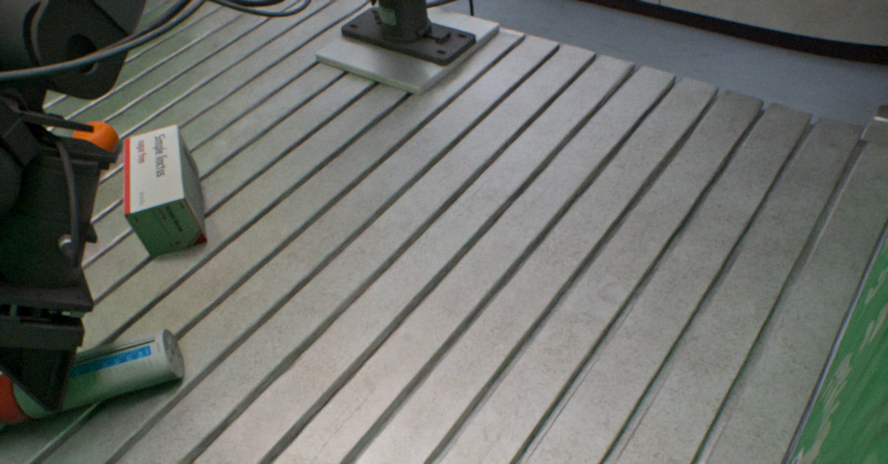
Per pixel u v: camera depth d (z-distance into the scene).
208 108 0.801
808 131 0.687
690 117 0.699
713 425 0.480
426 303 0.564
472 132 0.715
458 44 0.796
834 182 0.616
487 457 0.466
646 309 0.539
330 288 0.585
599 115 0.714
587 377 0.501
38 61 0.385
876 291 0.454
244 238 0.637
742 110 0.700
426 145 0.708
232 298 0.587
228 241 0.643
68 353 0.468
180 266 0.620
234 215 0.661
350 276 0.592
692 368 0.499
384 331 0.550
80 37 0.411
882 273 0.471
